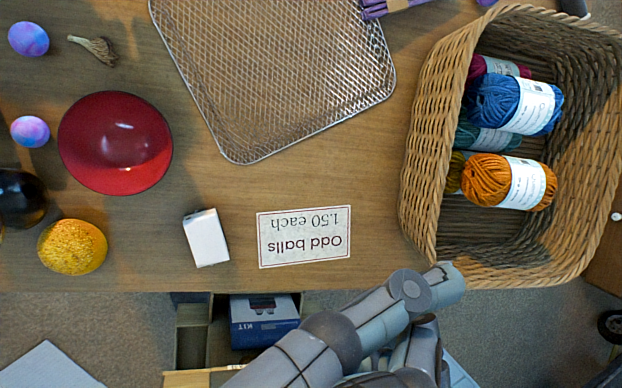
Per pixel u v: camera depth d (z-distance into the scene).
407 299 0.150
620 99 0.512
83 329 1.213
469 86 0.469
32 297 1.147
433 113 0.475
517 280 0.516
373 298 0.151
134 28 0.426
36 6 0.395
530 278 0.533
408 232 0.531
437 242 0.606
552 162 0.607
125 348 1.267
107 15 0.416
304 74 0.491
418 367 0.131
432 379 0.125
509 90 0.427
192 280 0.515
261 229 0.524
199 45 0.449
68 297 1.177
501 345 1.768
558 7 0.574
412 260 0.608
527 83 0.444
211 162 0.485
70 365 1.221
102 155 0.427
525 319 1.772
